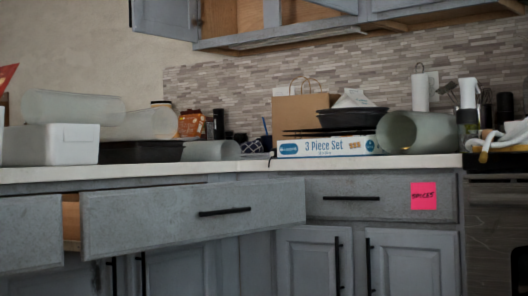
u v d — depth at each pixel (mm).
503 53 2461
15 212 1263
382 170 2082
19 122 4239
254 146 2795
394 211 2035
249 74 3154
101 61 3778
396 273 2033
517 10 2351
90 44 3834
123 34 3671
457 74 2563
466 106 2251
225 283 2352
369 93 2784
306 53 2965
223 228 1769
